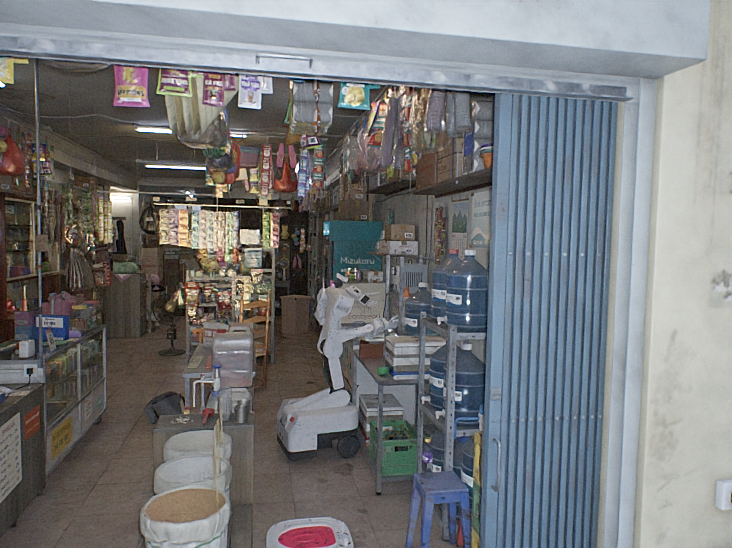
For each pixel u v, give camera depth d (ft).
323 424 14.151
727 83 5.433
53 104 16.936
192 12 4.012
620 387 5.788
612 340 6.046
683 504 5.644
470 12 4.351
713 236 5.512
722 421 5.671
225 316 25.246
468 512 9.636
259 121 18.803
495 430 5.935
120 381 21.549
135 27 4.326
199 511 7.186
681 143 5.377
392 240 16.203
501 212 5.791
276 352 27.563
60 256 23.381
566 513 6.198
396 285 14.993
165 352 26.476
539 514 6.160
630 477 5.618
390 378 12.471
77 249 23.555
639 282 5.496
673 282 5.458
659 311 5.448
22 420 10.922
